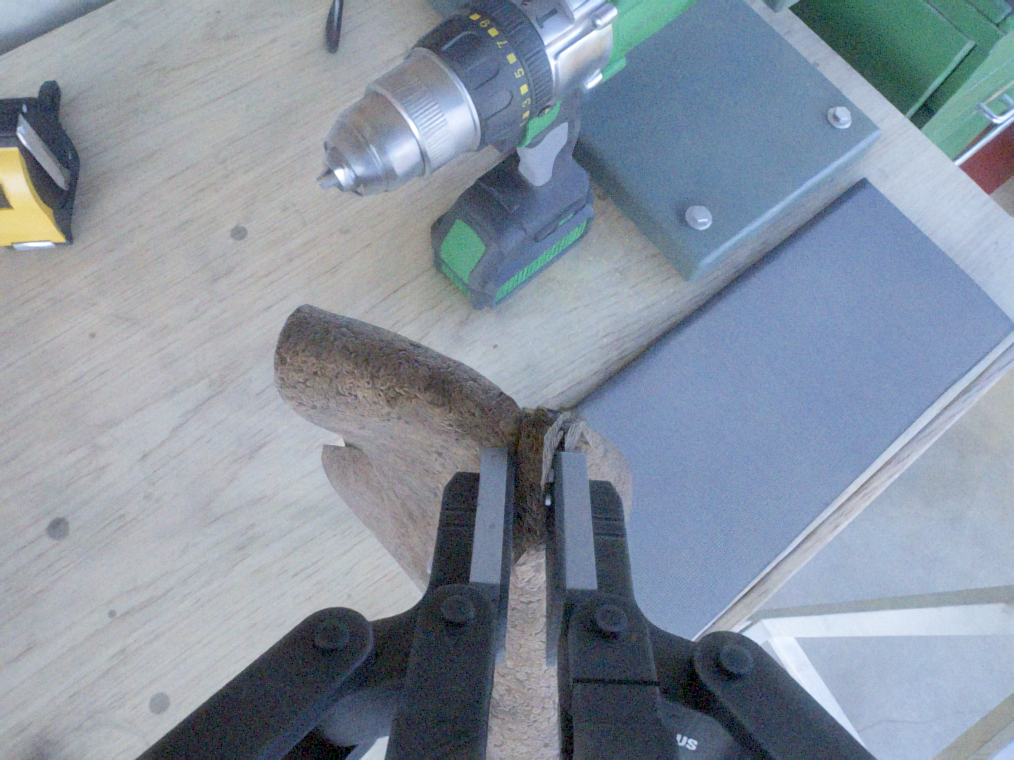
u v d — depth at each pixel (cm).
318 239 51.3
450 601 11.3
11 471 44.5
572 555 12.5
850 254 53.6
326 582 43.9
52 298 48.4
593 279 52.0
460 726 9.3
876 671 132.1
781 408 49.4
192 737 9.5
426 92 29.6
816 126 54.3
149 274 49.5
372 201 52.7
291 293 49.9
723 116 53.9
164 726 40.7
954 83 65.0
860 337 51.7
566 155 44.0
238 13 57.3
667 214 50.7
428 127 29.7
